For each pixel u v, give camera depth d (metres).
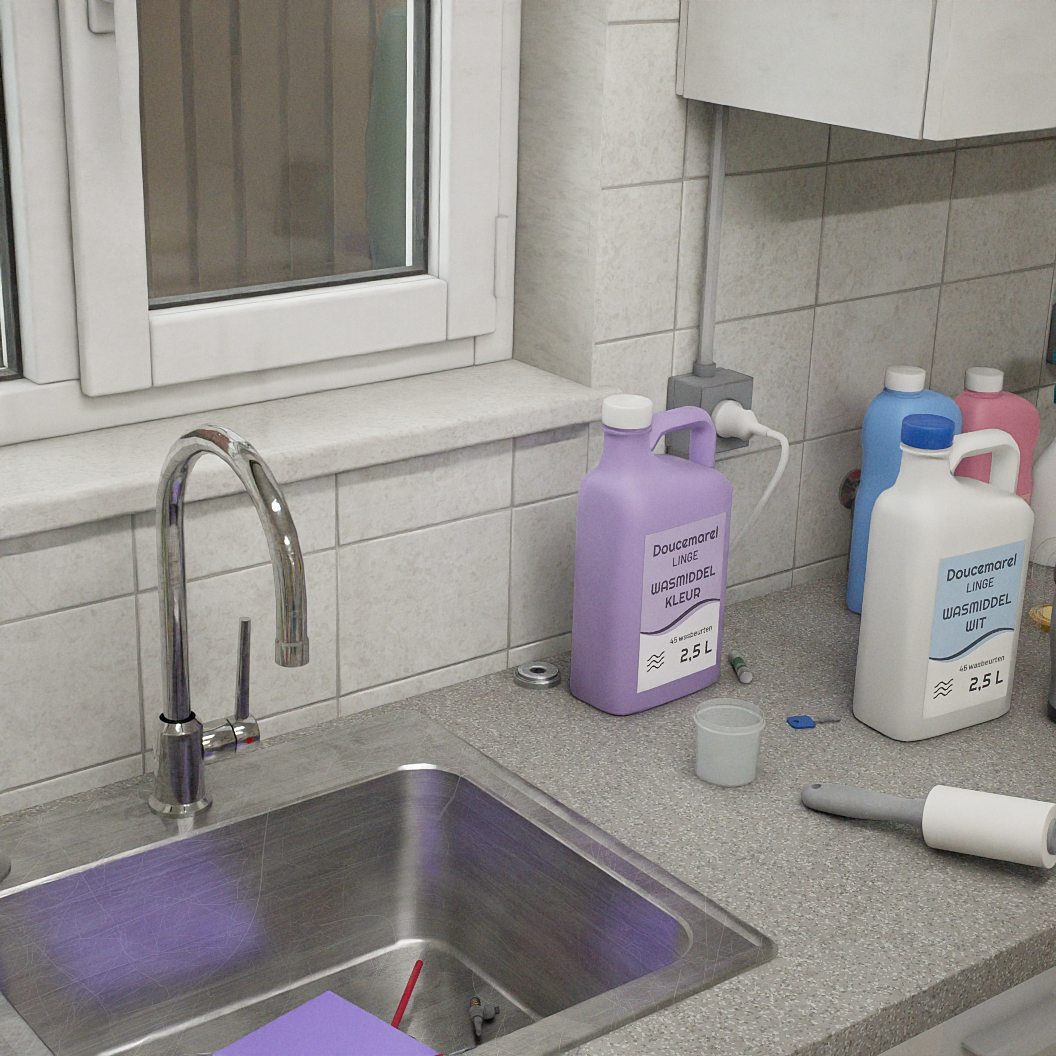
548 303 1.910
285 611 1.374
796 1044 1.318
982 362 2.248
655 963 1.493
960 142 2.109
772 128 1.928
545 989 1.616
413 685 1.854
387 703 1.811
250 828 1.600
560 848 1.574
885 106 1.625
